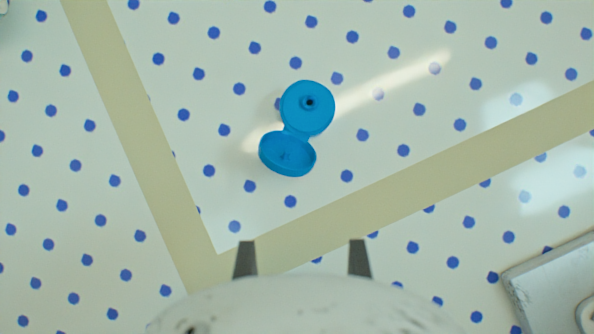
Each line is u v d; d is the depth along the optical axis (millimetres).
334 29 220
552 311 211
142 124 223
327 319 65
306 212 223
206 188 224
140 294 227
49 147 225
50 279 228
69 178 226
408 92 220
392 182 221
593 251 210
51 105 225
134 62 223
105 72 223
